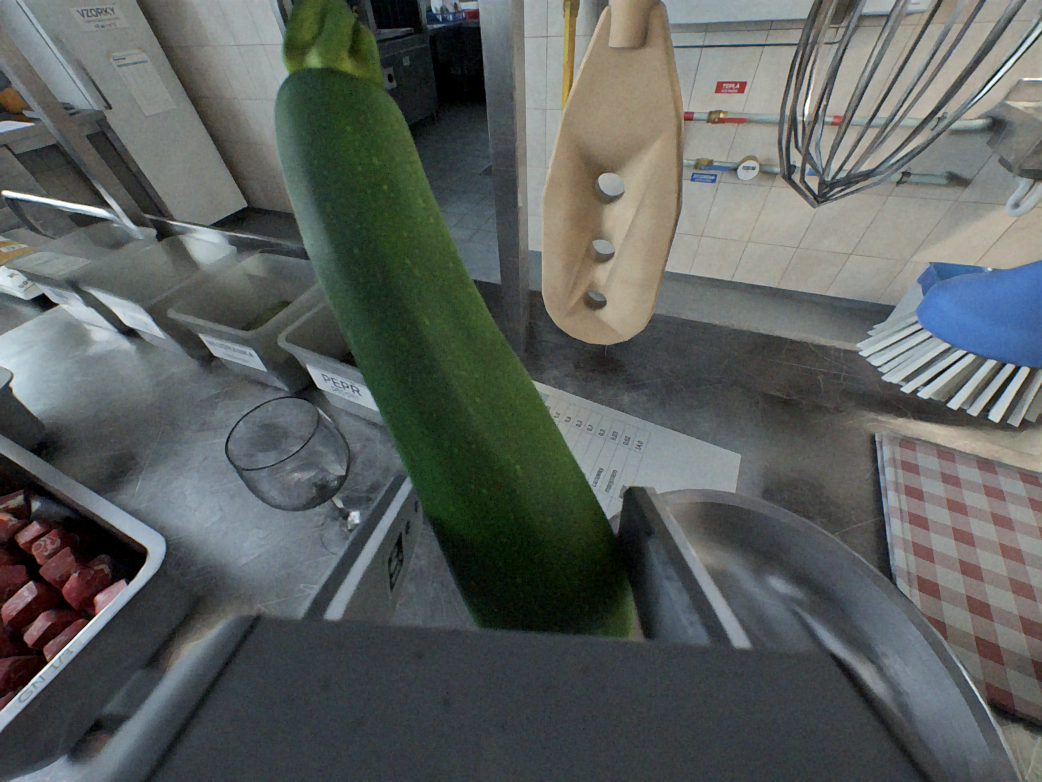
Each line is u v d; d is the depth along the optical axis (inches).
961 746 8.68
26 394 22.50
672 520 3.98
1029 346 10.42
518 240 17.40
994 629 11.88
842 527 14.66
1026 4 45.91
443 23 190.22
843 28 52.44
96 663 10.96
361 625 2.24
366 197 3.36
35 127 75.91
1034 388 11.06
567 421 18.79
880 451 16.49
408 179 3.60
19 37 80.09
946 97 7.86
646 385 20.15
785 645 11.99
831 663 2.10
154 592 11.88
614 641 2.19
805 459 16.70
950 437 17.02
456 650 2.12
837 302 76.16
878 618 10.52
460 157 153.06
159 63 93.31
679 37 59.25
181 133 100.55
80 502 12.96
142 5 91.40
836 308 75.70
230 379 22.35
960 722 8.77
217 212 112.90
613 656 2.11
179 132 100.11
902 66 10.05
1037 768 10.20
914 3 46.86
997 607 12.25
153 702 2.04
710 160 66.29
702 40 58.50
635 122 11.30
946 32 7.14
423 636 2.19
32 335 26.58
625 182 12.58
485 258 97.23
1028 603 12.28
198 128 103.67
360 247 3.41
